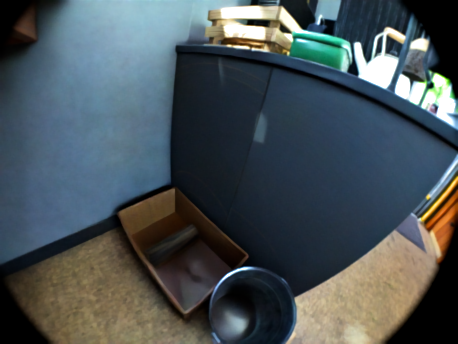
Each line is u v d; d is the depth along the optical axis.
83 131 0.331
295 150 0.260
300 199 0.277
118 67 0.317
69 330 0.226
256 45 0.308
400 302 0.345
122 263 0.449
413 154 0.127
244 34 0.284
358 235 0.206
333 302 0.405
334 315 0.364
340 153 0.206
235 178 0.386
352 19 0.360
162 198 0.578
